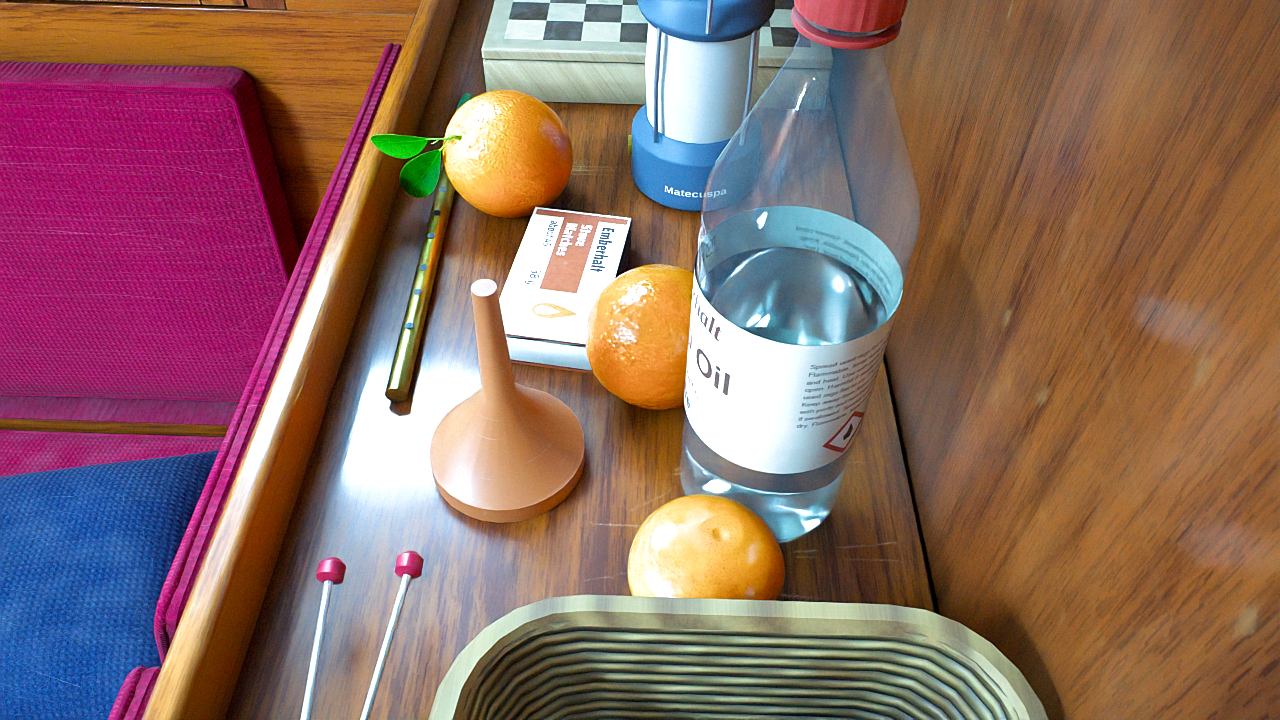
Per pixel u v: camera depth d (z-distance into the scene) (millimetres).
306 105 1034
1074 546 301
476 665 308
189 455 1135
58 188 1030
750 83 566
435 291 571
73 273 1104
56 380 1240
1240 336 221
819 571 445
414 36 689
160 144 996
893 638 323
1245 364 218
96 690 916
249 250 1091
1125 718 267
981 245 394
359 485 474
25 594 950
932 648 322
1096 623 286
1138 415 265
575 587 437
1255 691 211
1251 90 219
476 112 561
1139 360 265
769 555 397
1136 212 269
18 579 962
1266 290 212
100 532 1008
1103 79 292
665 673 340
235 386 1239
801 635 324
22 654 915
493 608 429
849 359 354
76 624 939
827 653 330
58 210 1047
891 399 519
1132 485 267
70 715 912
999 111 378
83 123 985
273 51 986
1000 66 379
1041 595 325
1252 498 214
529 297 534
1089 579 291
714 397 388
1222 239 229
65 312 1146
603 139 682
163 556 1013
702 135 589
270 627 421
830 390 365
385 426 500
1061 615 309
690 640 327
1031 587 334
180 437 1246
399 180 632
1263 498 211
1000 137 376
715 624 322
